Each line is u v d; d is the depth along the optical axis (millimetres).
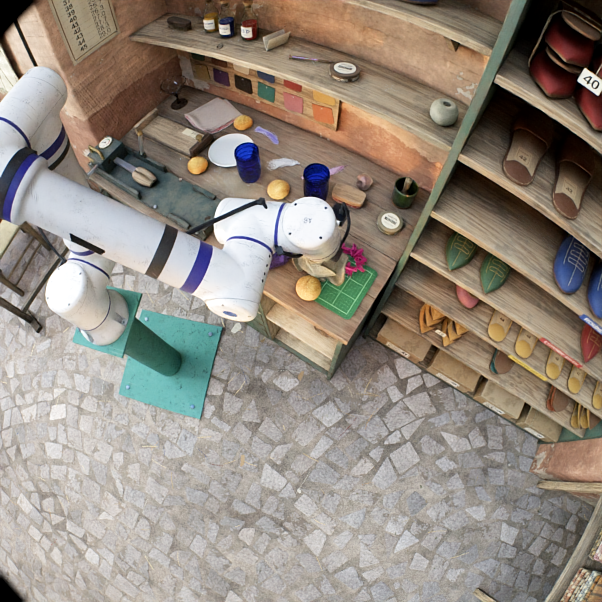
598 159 730
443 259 1071
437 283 1276
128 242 570
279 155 1307
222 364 1839
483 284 1033
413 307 1544
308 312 1110
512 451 1755
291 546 1551
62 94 506
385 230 1193
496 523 1615
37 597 1204
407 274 1281
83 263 945
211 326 1888
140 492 1579
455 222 868
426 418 1804
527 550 1553
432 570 1524
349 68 879
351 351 1901
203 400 1759
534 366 1193
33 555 1323
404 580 1502
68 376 1746
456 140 651
